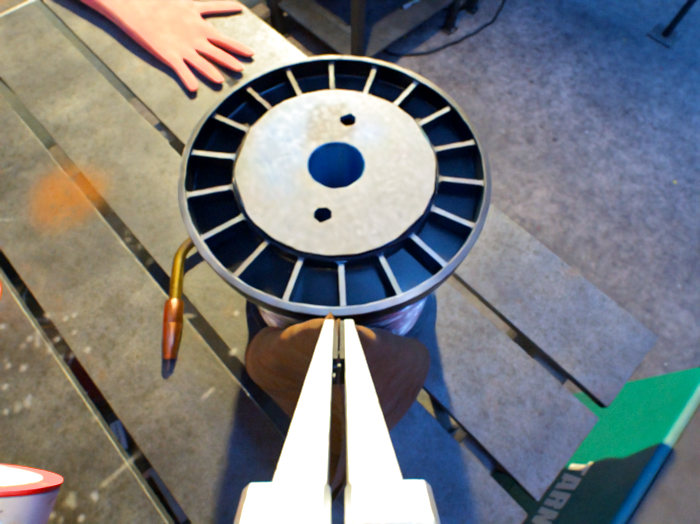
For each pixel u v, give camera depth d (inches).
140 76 22.12
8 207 18.72
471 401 15.76
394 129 10.78
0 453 14.69
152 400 15.52
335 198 9.88
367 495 3.10
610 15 75.72
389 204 9.85
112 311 16.87
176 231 18.41
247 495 3.08
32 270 17.51
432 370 16.20
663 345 50.96
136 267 17.67
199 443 14.96
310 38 71.53
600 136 64.14
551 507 22.31
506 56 70.81
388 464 3.59
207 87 21.91
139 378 15.83
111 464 14.62
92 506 14.10
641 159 62.51
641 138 64.16
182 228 18.48
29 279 17.35
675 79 69.49
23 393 15.52
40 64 22.31
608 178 60.96
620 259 55.61
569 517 20.22
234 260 9.82
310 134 10.65
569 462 24.49
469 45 71.71
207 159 10.61
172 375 15.90
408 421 15.42
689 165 62.25
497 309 17.28
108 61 22.51
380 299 9.51
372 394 4.68
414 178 10.17
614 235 57.09
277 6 66.40
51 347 16.21
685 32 74.30
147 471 36.27
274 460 14.79
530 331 16.92
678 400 20.13
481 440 15.21
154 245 18.11
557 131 64.36
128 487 14.35
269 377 10.61
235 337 16.55
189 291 17.29
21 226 18.34
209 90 21.83
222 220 10.25
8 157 19.82
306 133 10.66
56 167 19.65
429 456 14.96
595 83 68.70
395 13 65.81
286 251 9.43
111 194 19.11
